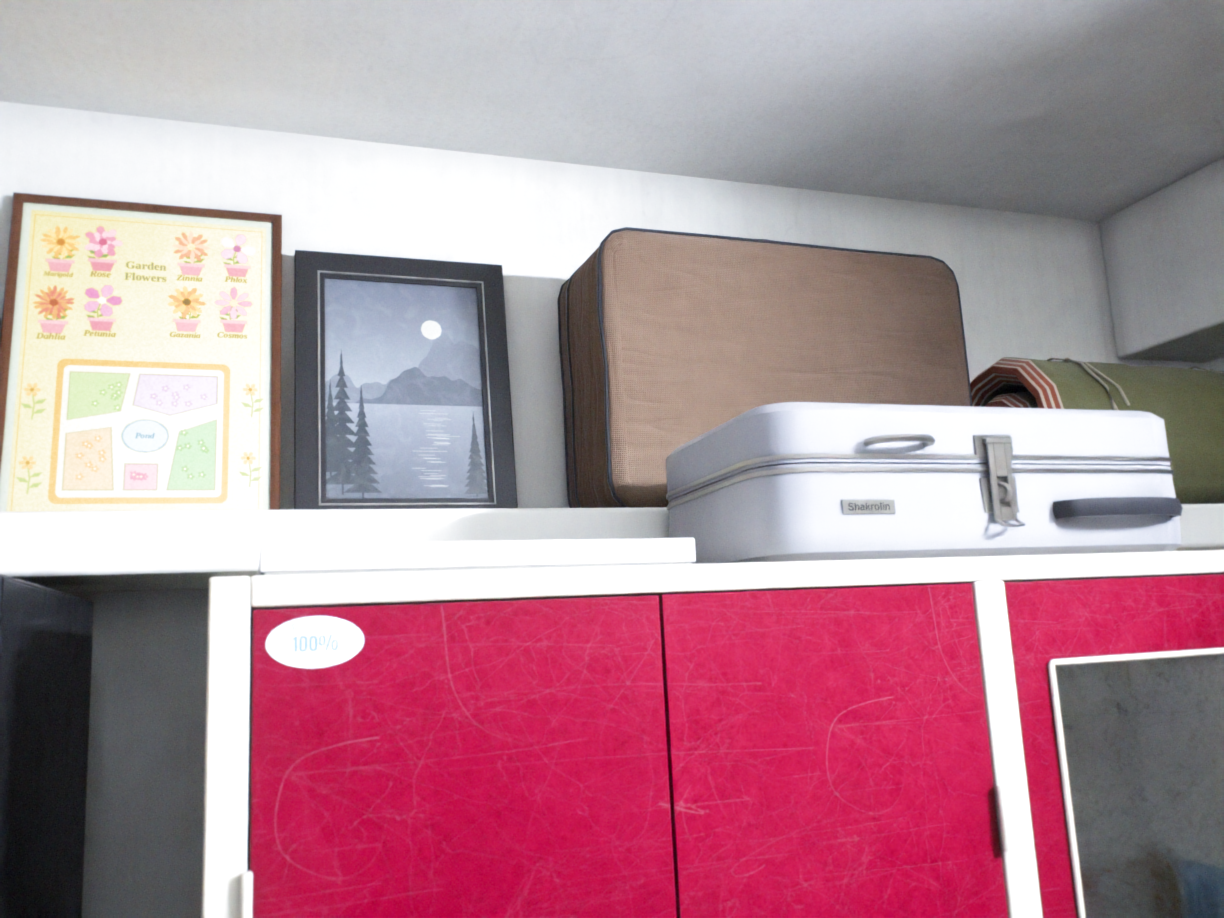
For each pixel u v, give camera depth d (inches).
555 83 56.93
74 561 42.48
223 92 56.16
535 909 32.01
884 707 37.31
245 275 57.76
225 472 54.30
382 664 31.85
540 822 32.55
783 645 36.44
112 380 53.82
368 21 50.45
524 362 63.09
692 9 50.80
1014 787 38.35
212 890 29.10
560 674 33.63
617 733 33.89
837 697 36.76
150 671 53.25
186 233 57.37
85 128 57.13
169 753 52.84
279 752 30.43
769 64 56.10
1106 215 79.87
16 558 41.81
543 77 56.26
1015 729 38.83
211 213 57.99
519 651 33.32
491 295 61.79
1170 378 67.61
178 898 51.79
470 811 31.91
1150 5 52.40
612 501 54.27
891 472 40.62
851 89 59.15
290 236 59.78
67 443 52.22
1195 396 66.42
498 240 64.01
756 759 35.32
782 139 64.78
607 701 33.98
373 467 56.46
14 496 50.73
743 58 55.38
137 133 58.01
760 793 35.14
